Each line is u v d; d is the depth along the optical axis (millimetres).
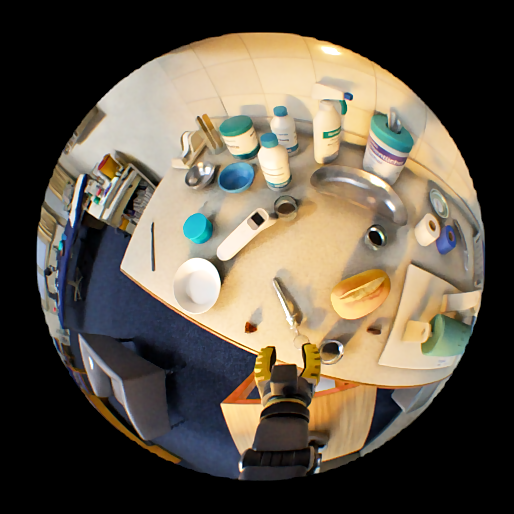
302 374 182
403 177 395
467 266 268
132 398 606
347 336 339
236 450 931
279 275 401
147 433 527
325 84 230
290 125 373
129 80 217
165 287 450
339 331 345
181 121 593
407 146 242
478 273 202
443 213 329
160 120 592
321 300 370
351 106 317
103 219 939
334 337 344
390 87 160
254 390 1125
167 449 919
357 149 446
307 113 413
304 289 383
